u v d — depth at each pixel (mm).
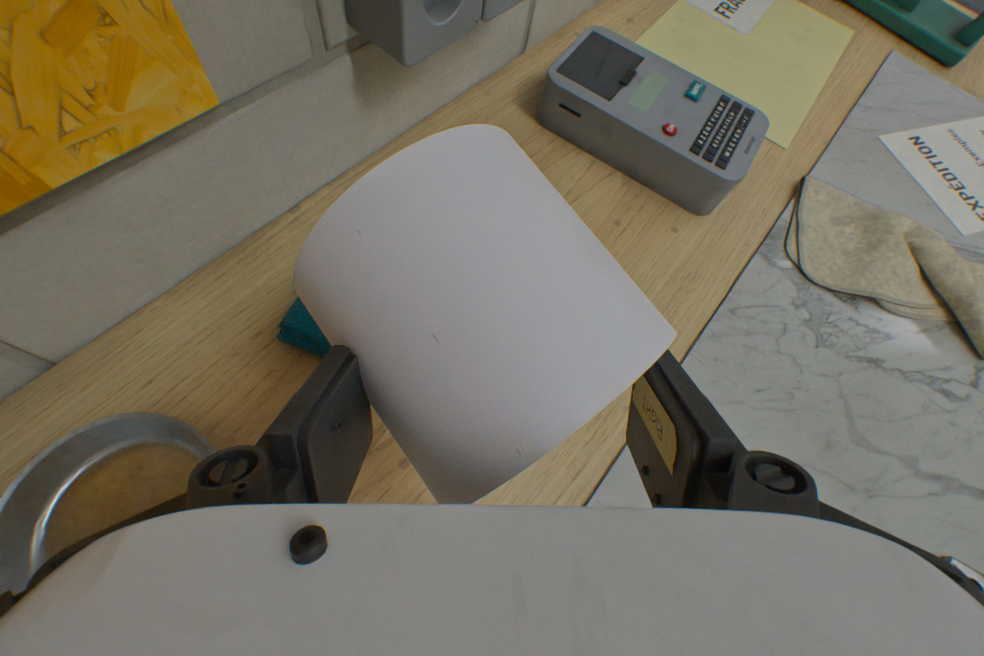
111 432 255
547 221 111
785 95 523
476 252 102
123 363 294
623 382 97
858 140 503
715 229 419
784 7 608
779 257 411
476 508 51
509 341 97
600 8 547
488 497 291
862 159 489
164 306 314
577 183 419
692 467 85
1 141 183
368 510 51
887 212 430
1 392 275
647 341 105
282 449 84
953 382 379
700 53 534
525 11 445
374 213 105
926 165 500
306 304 127
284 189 348
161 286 316
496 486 98
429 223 103
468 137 114
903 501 327
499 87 460
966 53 585
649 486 108
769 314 382
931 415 362
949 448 351
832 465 331
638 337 104
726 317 374
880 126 520
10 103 177
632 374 98
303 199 372
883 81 562
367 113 364
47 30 172
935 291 415
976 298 387
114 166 242
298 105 306
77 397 281
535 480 299
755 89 519
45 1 166
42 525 240
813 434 340
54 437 270
